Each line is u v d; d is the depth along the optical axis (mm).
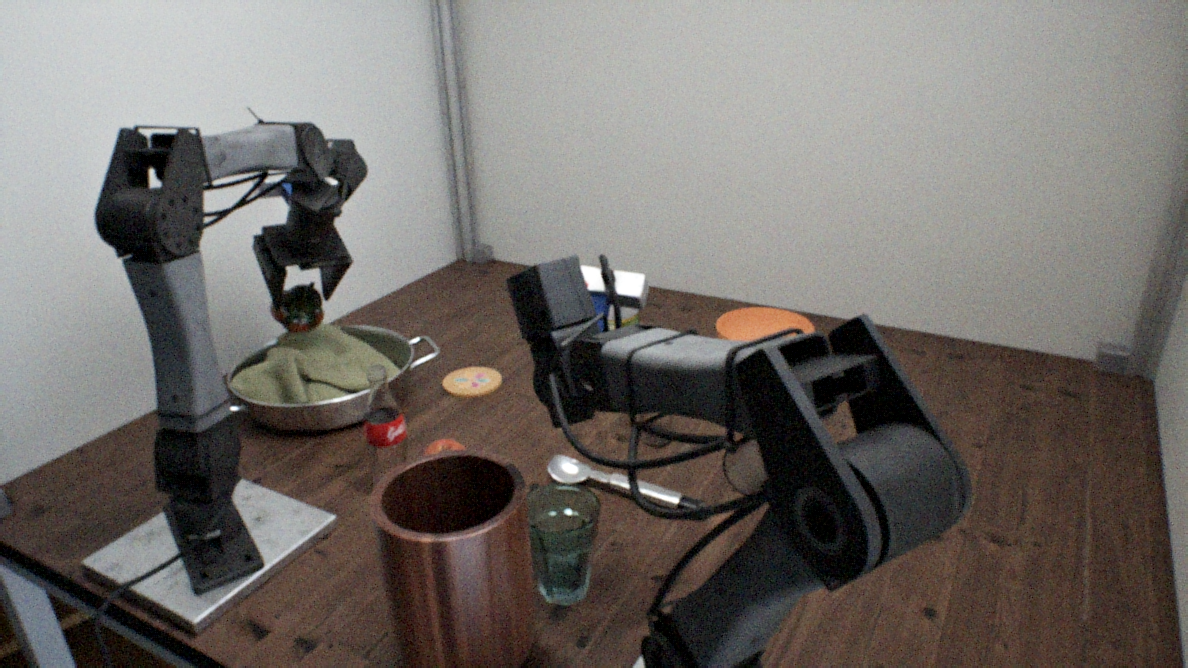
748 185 1513
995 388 1261
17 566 1044
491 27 1659
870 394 464
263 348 1348
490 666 746
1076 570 892
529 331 703
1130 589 863
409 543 682
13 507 1069
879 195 1402
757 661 628
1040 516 977
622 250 1705
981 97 1269
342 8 1473
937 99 1301
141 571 920
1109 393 1235
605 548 952
